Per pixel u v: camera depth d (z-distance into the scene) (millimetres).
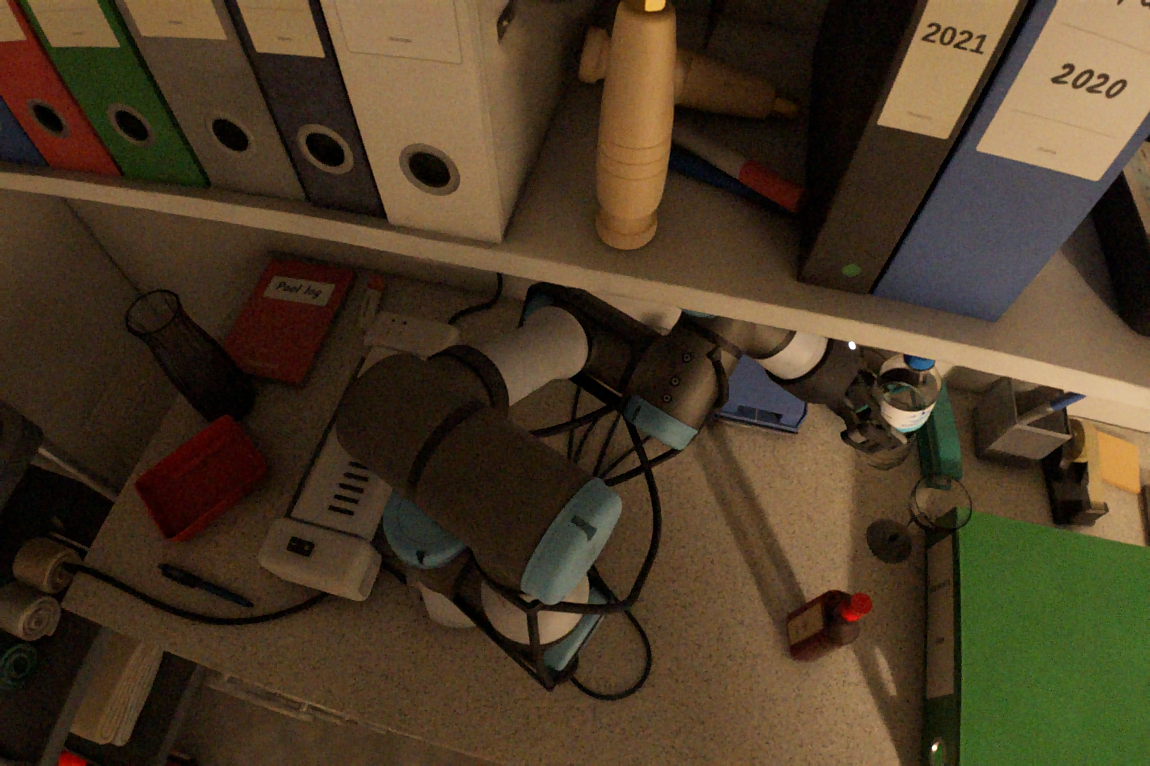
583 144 437
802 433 838
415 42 282
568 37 438
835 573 742
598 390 557
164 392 1362
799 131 448
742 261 382
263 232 970
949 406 810
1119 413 825
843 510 782
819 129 402
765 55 499
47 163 433
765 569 744
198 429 835
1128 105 232
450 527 353
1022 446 770
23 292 973
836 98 362
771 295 368
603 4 538
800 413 792
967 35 231
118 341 1210
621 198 349
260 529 765
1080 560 667
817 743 646
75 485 1165
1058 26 217
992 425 843
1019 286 331
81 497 1157
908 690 672
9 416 708
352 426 367
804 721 658
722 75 425
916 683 675
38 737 928
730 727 656
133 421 1284
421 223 388
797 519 776
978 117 260
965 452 824
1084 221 408
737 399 801
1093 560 666
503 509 332
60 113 379
